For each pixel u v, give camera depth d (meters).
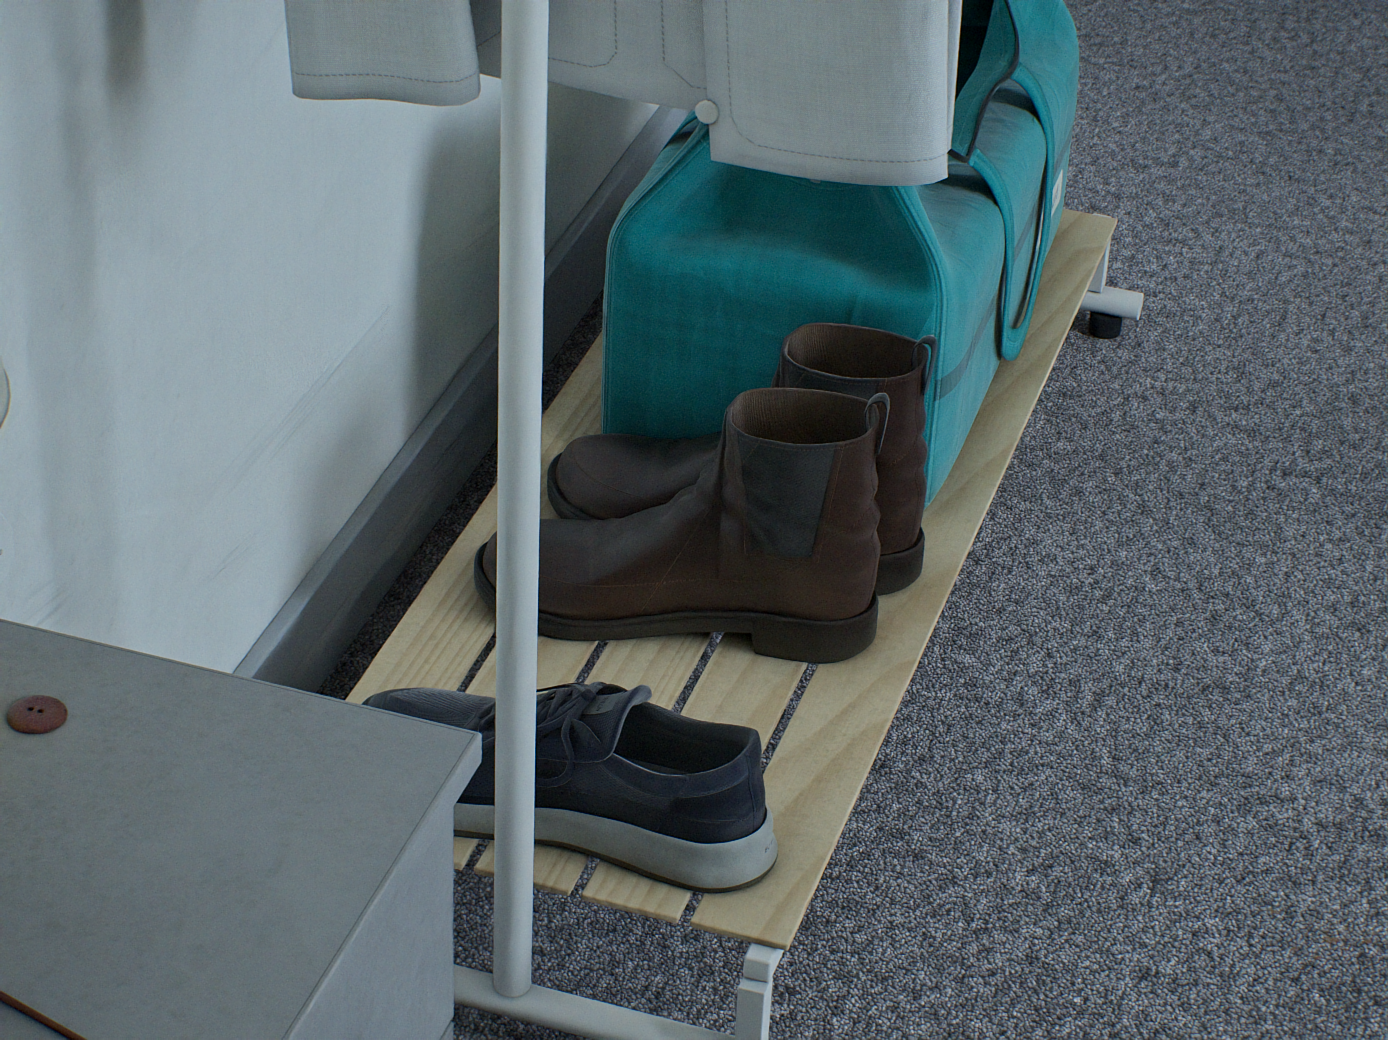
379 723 1.521
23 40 1.788
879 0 1.712
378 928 1.467
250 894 1.416
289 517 2.345
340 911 1.409
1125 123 3.283
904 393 2.266
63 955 1.378
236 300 2.163
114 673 1.544
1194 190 3.170
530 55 1.721
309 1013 1.359
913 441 2.297
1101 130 3.268
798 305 2.363
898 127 1.752
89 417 1.977
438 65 1.814
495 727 1.991
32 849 1.434
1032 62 2.660
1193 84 3.365
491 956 2.202
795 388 2.246
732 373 2.415
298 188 2.228
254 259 2.178
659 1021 2.091
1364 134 3.287
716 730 2.087
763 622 2.274
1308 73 3.399
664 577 2.276
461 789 1.505
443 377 2.616
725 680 2.266
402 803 1.473
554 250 2.822
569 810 2.094
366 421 2.461
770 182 2.422
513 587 1.918
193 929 1.395
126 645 2.106
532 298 1.808
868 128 1.757
